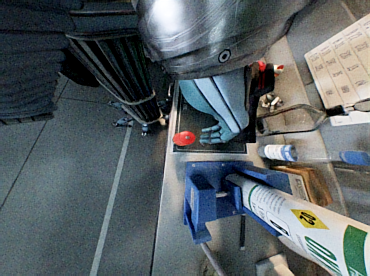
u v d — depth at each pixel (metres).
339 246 0.086
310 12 0.374
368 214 0.225
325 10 0.335
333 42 0.305
